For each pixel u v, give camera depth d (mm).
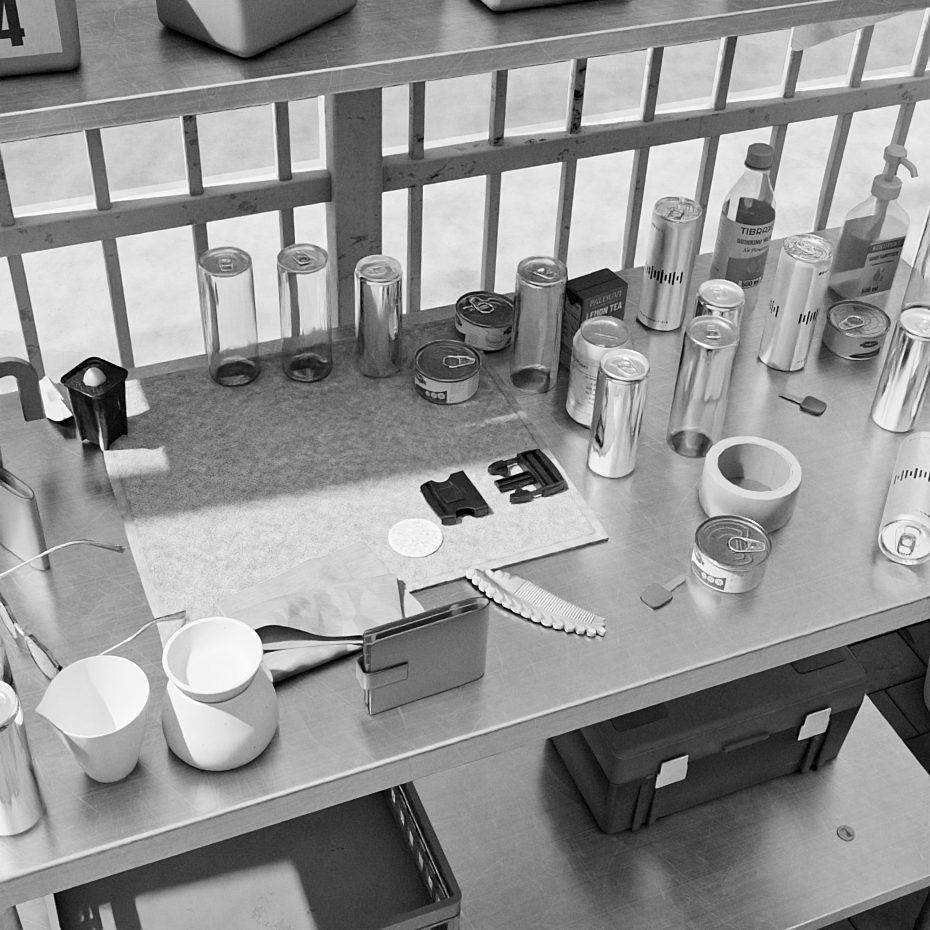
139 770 1152
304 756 1170
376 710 1203
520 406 1535
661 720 1800
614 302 1549
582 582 1338
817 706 1862
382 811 1885
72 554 1339
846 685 1864
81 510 1386
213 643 1156
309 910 1767
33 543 1297
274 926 1748
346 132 1556
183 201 1549
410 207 1683
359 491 1418
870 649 2475
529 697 1228
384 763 1170
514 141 1682
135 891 1778
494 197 1719
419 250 1725
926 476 1390
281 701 1213
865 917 2068
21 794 1073
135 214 1536
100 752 1089
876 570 1367
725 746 1828
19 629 1216
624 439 1417
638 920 1780
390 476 1438
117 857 1107
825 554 1381
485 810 1897
